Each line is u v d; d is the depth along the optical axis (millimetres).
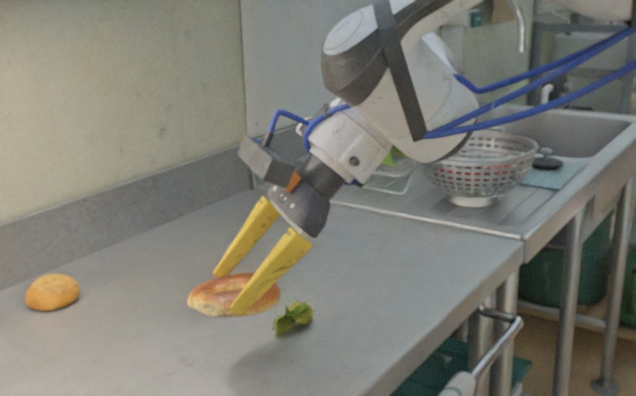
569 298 1736
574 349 2598
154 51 1290
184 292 1066
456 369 1736
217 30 1415
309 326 956
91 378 850
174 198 1371
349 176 812
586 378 2419
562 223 1401
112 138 1243
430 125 706
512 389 1664
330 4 1715
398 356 878
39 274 1147
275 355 888
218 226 1330
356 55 664
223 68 1447
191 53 1367
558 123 2217
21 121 1094
